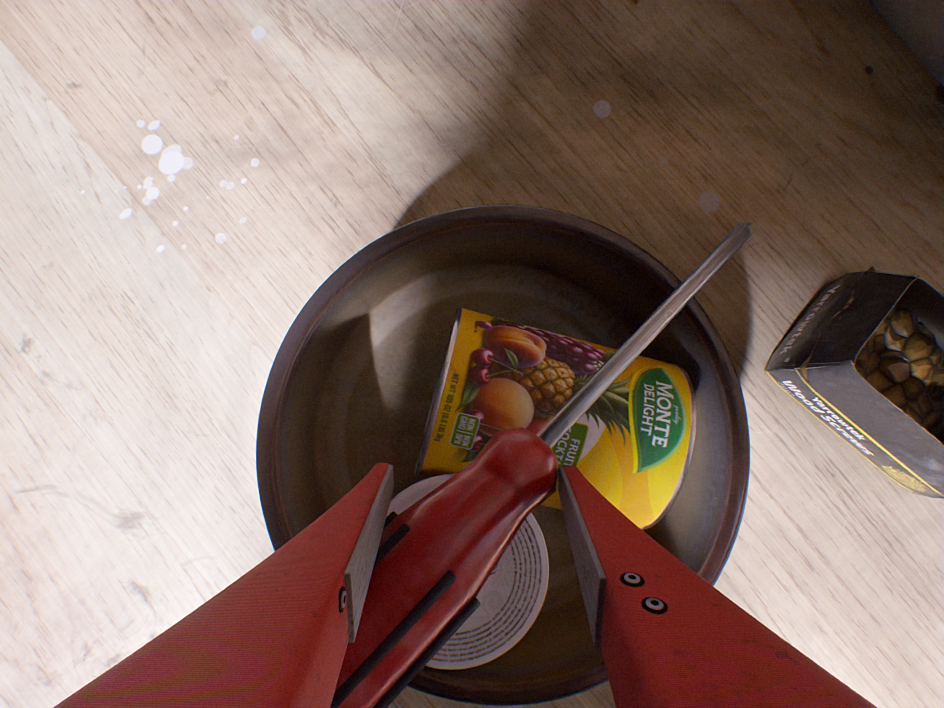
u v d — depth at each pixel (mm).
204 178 300
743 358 308
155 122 300
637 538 118
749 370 308
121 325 291
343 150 305
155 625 281
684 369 256
